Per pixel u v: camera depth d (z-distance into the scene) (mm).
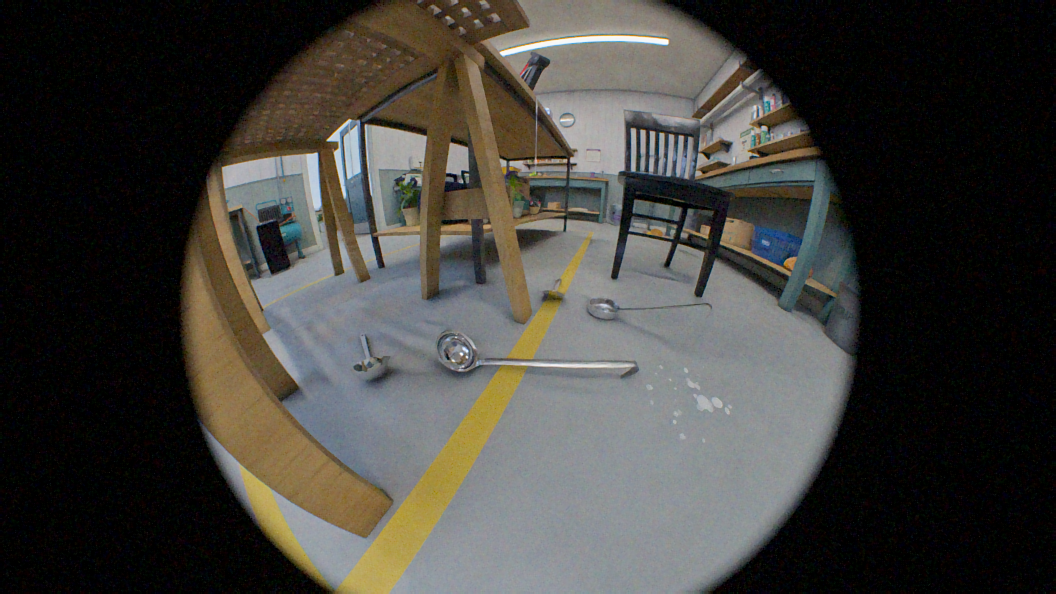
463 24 174
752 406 239
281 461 76
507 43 1539
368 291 701
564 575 105
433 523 148
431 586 87
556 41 1435
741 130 1106
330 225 761
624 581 89
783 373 283
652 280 832
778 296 769
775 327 468
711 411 256
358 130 606
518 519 162
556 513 167
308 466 95
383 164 2398
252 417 66
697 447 208
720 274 1047
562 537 142
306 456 97
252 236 1091
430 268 582
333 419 240
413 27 138
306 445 100
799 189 474
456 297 647
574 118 3071
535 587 96
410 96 537
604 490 185
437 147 387
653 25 792
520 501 180
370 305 596
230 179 650
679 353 400
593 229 2483
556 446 244
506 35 1374
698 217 1936
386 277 838
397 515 148
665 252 1488
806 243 432
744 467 155
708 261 603
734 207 1548
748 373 312
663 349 416
